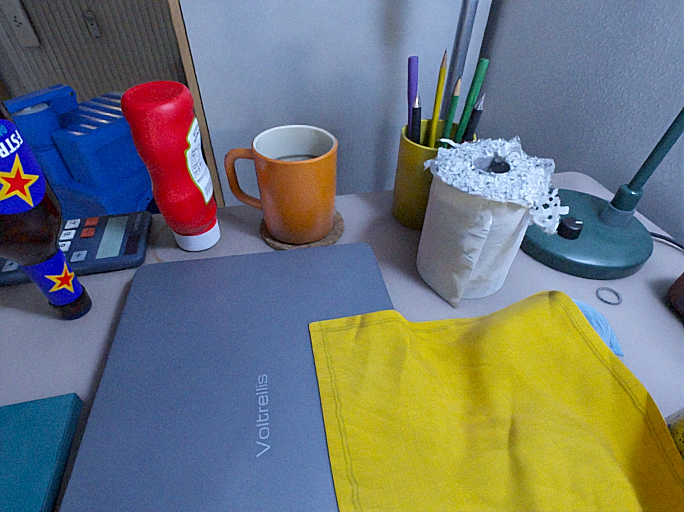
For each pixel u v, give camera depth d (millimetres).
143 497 208
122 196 1078
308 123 786
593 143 553
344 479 215
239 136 774
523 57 671
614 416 251
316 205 368
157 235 414
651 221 483
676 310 347
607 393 259
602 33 516
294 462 222
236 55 676
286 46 683
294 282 331
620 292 363
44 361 297
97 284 359
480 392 271
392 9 680
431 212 331
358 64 730
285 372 266
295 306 311
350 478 216
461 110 839
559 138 614
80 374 289
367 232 425
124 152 1075
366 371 266
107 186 1055
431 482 215
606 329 296
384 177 913
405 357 275
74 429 256
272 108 750
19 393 277
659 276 380
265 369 267
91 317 330
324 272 341
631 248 375
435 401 258
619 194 388
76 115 1061
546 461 213
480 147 327
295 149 404
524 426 232
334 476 216
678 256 403
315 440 232
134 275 335
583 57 551
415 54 739
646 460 227
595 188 503
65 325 323
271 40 672
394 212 440
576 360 277
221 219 438
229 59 678
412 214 417
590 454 216
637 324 334
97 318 329
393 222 439
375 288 327
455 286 335
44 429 244
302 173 339
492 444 230
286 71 711
